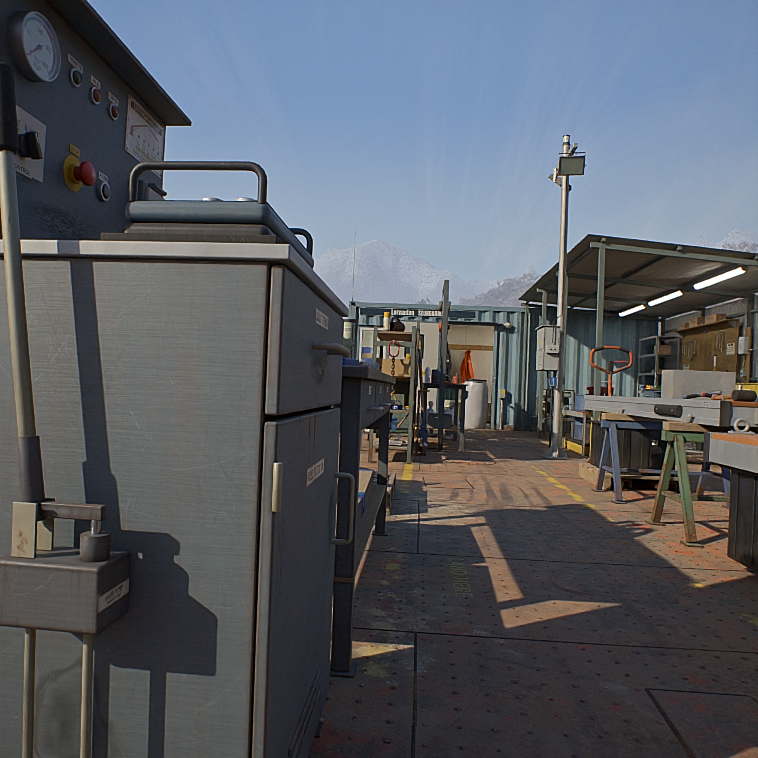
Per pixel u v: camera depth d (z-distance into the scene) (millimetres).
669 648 1792
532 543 3006
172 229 786
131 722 758
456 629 1890
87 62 1044
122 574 736
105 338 767
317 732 1279
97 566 689
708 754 1243
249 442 751
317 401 1032
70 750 764
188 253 752
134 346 764
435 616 1992
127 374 764
